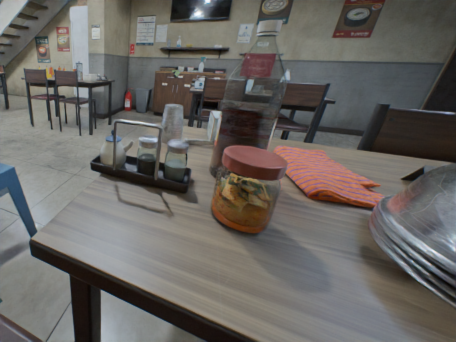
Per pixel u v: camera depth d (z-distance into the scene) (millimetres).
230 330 192
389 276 246
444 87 2664
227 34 3532
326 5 2970
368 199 369
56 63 5048
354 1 2853
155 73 3817
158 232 299
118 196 377
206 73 3488
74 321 368
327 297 220
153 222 317
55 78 2704
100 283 244
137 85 4425
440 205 242
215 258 261
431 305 216
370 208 368
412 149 634
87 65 4042
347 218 341
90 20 3274
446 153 606
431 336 191
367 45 2936
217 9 3401
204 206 358
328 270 250
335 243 290
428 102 2826
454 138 591
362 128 3231
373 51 2932
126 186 409
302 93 1722
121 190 395
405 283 238
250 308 208
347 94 3176
